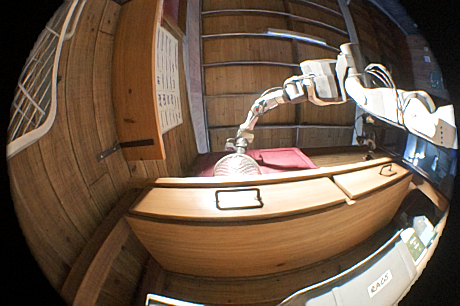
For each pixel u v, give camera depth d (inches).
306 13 72.92
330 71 21.70
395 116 10.16
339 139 115.68
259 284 17.66
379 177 14.96
